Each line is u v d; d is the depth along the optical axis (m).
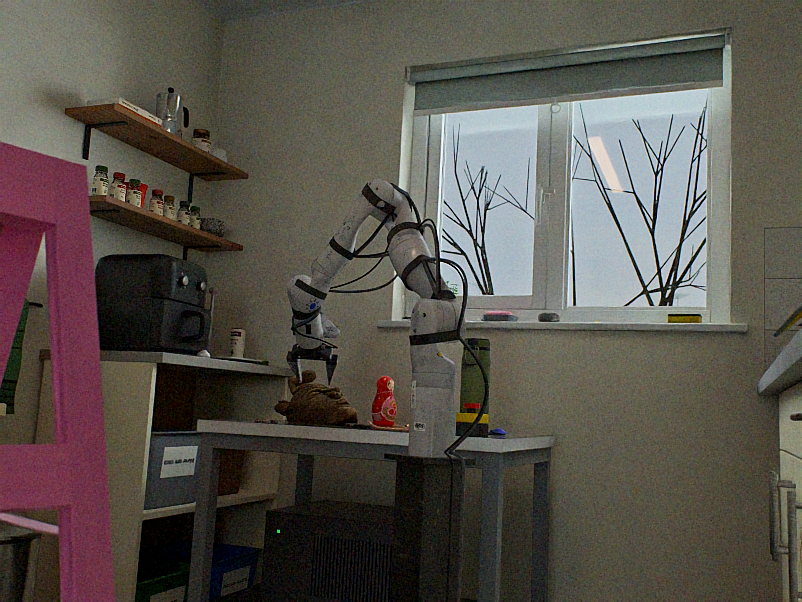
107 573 0.680
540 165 2.866
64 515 0.681
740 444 2.397
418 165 3.025
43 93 2.432
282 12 3.204
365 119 3.007
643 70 2.700
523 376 2.659
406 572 1.641
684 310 2.611
